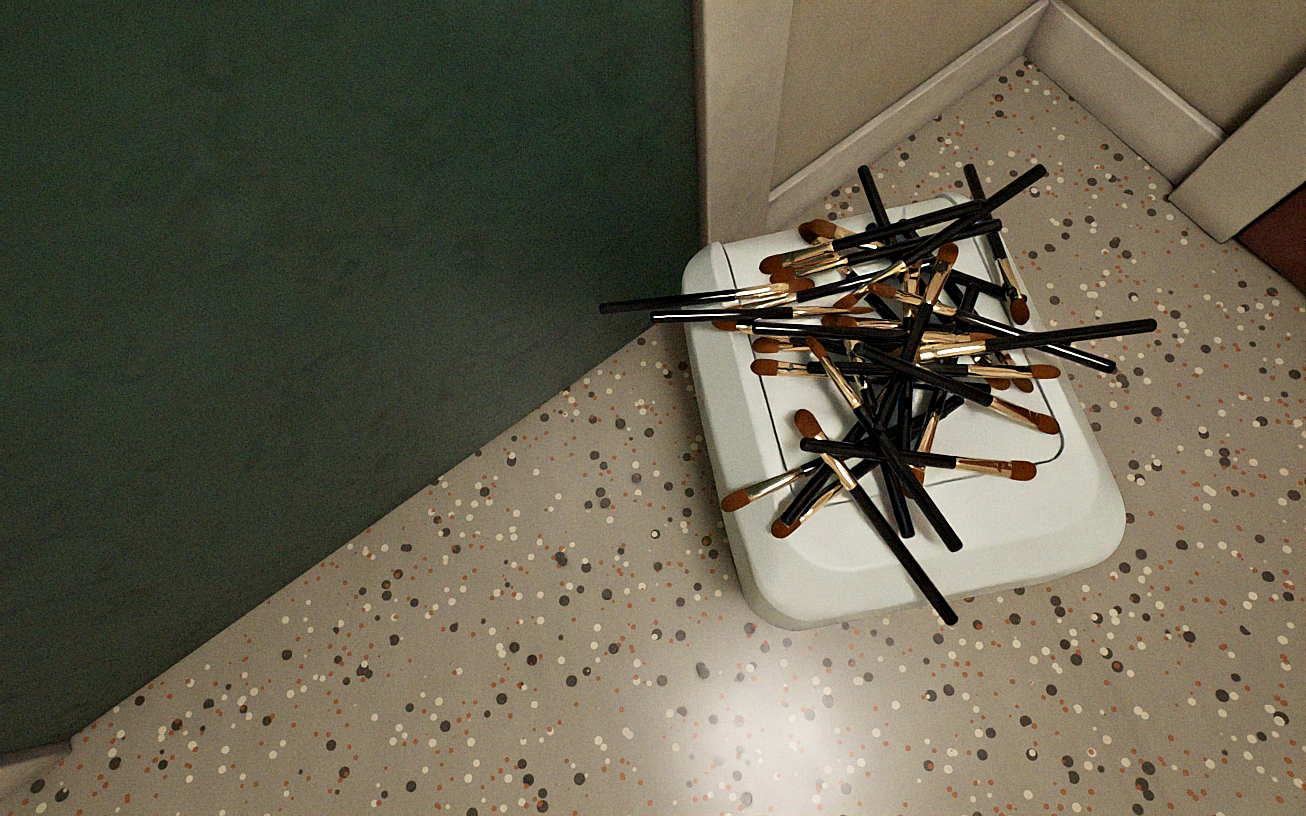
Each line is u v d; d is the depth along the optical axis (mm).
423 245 612
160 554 732
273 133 452
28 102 367
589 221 735
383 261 598
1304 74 843
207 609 882
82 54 363
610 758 900
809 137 944
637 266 871
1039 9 1050
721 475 575
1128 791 862
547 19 512
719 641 930
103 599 734
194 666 958
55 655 762
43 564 639
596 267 813
